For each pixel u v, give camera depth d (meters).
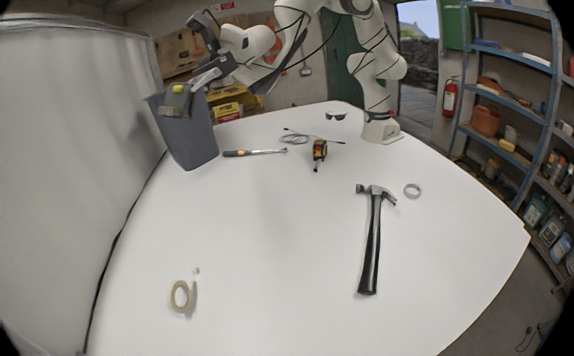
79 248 0.322
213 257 0.434
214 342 0.254
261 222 0.516
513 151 0.712
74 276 0.264
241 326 0.283
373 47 0.530
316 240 0.437
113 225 0.516
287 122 1.146
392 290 0.289
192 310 0.313
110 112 0.602
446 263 0.288
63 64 0.292
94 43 0.437
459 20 0.874
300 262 0.394
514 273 0.471
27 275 0.109
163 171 0.883
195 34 1.785
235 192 0.647
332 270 0.363
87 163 0.440
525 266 0.431
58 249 0.244
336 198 0.545
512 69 0.615
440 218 0.391
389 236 0.398
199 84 0.317
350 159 0.704
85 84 0.422
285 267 0.390
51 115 0.274
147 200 0.685
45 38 0.170
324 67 2.375
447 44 1.172
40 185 0.226
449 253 0.303
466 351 0.326
